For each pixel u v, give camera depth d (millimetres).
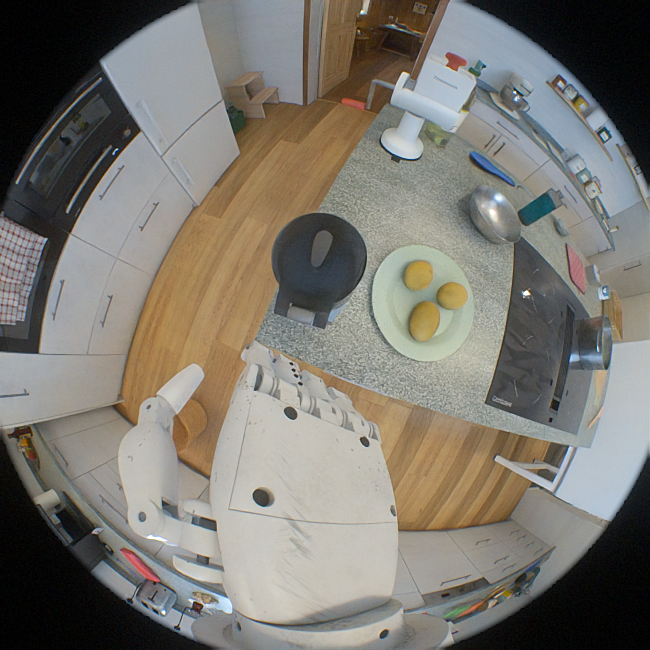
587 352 422
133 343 1228
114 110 281
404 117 372
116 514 370
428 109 298
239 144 1459
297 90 1381
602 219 679
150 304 1271
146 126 515
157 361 1234
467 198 481
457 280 428
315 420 85
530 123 682
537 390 434
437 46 512
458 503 1253
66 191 311
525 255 475
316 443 73
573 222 959
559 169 695
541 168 823
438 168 485
